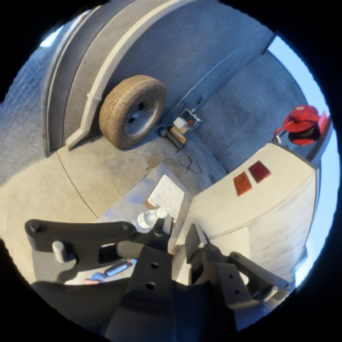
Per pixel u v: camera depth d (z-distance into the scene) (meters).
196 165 2.904
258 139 4.247
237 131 4.672
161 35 0.467
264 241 0.276
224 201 0.519
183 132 2.323
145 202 0.553
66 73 0.309
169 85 1.511
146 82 0.802
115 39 0.318
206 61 1.309
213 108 4.728
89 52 0.296
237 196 0.457
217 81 2.841
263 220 0.254
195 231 0.076
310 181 0.110
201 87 2.517
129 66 0.701
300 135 0.283
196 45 0.778
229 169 5.690
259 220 0.262
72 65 0.292
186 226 0.613
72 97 0.538
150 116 1.479
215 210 0.524
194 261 0.053
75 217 0.642
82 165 0.935
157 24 0.304
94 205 0.823
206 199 0.697
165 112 2.484
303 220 0.140
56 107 0.464
